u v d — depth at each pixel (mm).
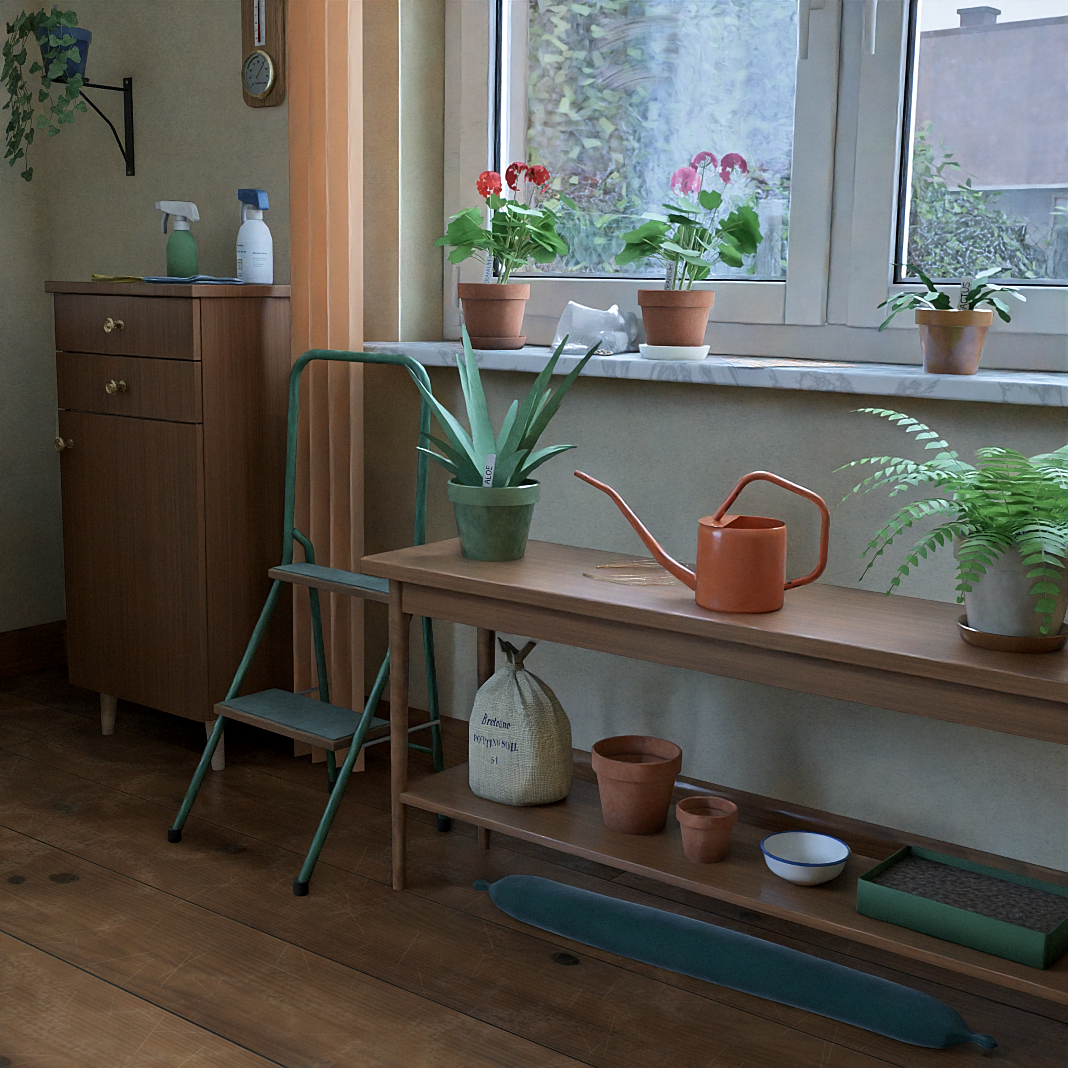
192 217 3109
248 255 2959
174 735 3207
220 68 3171
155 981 2095
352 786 2906
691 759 2658
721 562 1973
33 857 2529
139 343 2867
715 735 2621
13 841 2598
